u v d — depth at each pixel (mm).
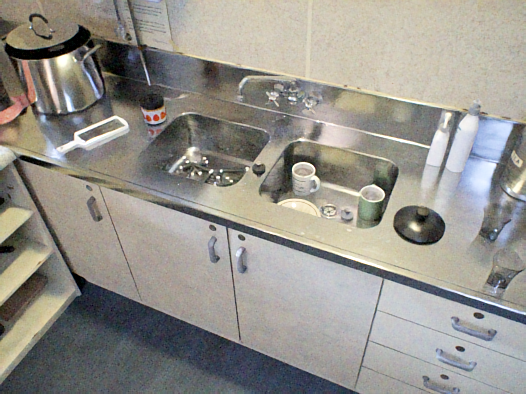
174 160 1837
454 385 1477
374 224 1578
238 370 1978
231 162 1841
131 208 1605
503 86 1371
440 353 1372
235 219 1372
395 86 1517
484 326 1235
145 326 2145
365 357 1595
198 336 2099
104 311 2210
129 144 1661
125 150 1636
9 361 1977
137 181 1516
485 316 1208
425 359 1451
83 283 2331
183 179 1515
